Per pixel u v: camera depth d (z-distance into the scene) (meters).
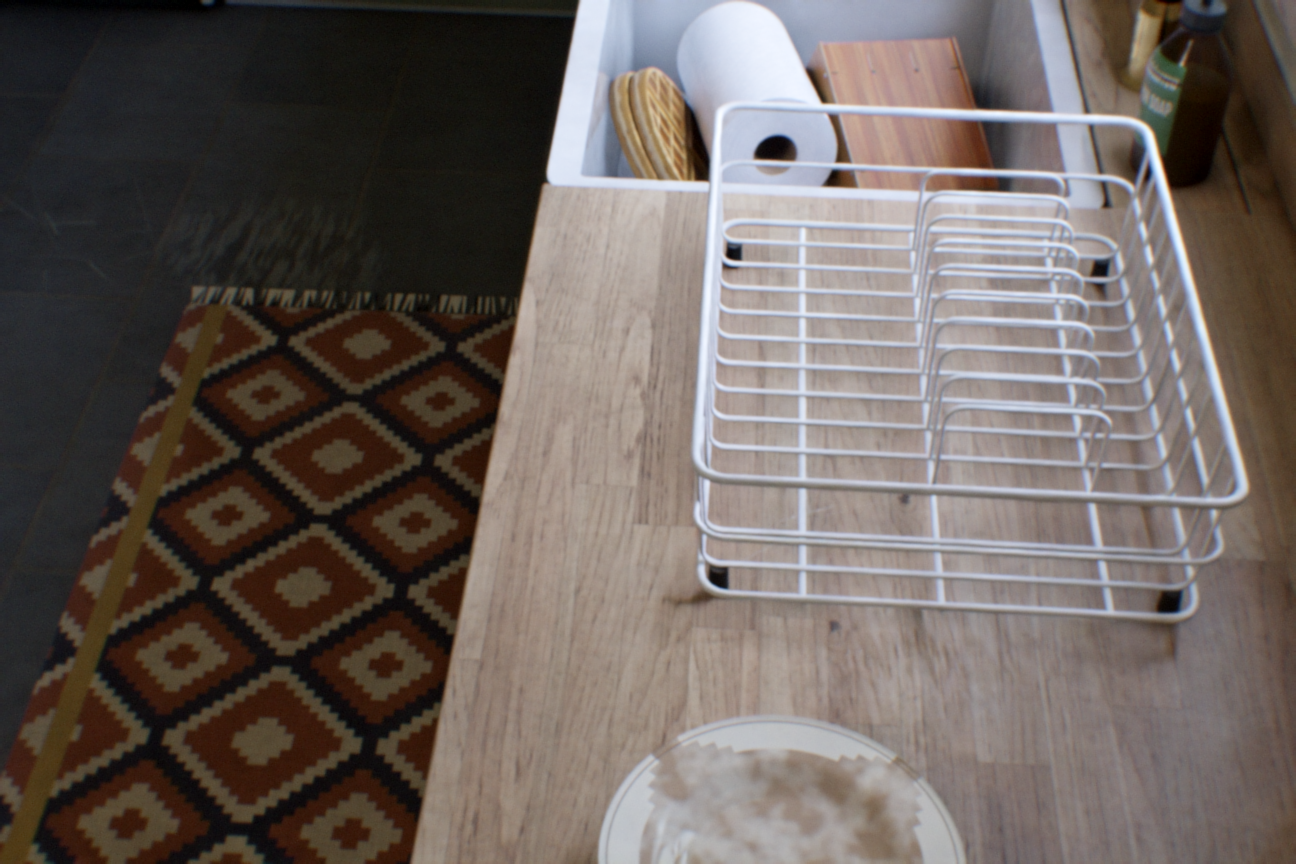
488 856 0.993
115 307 2.868
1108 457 1.245
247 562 2.437
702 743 0.997
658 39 2.042
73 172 3.159
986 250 1.388
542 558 1.167
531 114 3.316
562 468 1.232
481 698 1.078
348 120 3.296
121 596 2.388
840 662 1.102
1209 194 1.495
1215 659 1.106
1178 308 1.374
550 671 1.094
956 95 1.871
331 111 3.319
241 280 2.924
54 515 2.509
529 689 1.084
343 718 2.235
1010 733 1.061
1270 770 1.042
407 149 3.224
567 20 3.585
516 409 1.278
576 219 1.457
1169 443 1.257
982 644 1.114
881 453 1.211
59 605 2.380
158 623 2.352
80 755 2.188
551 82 3.403
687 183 1.519
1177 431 1.180
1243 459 1.245
